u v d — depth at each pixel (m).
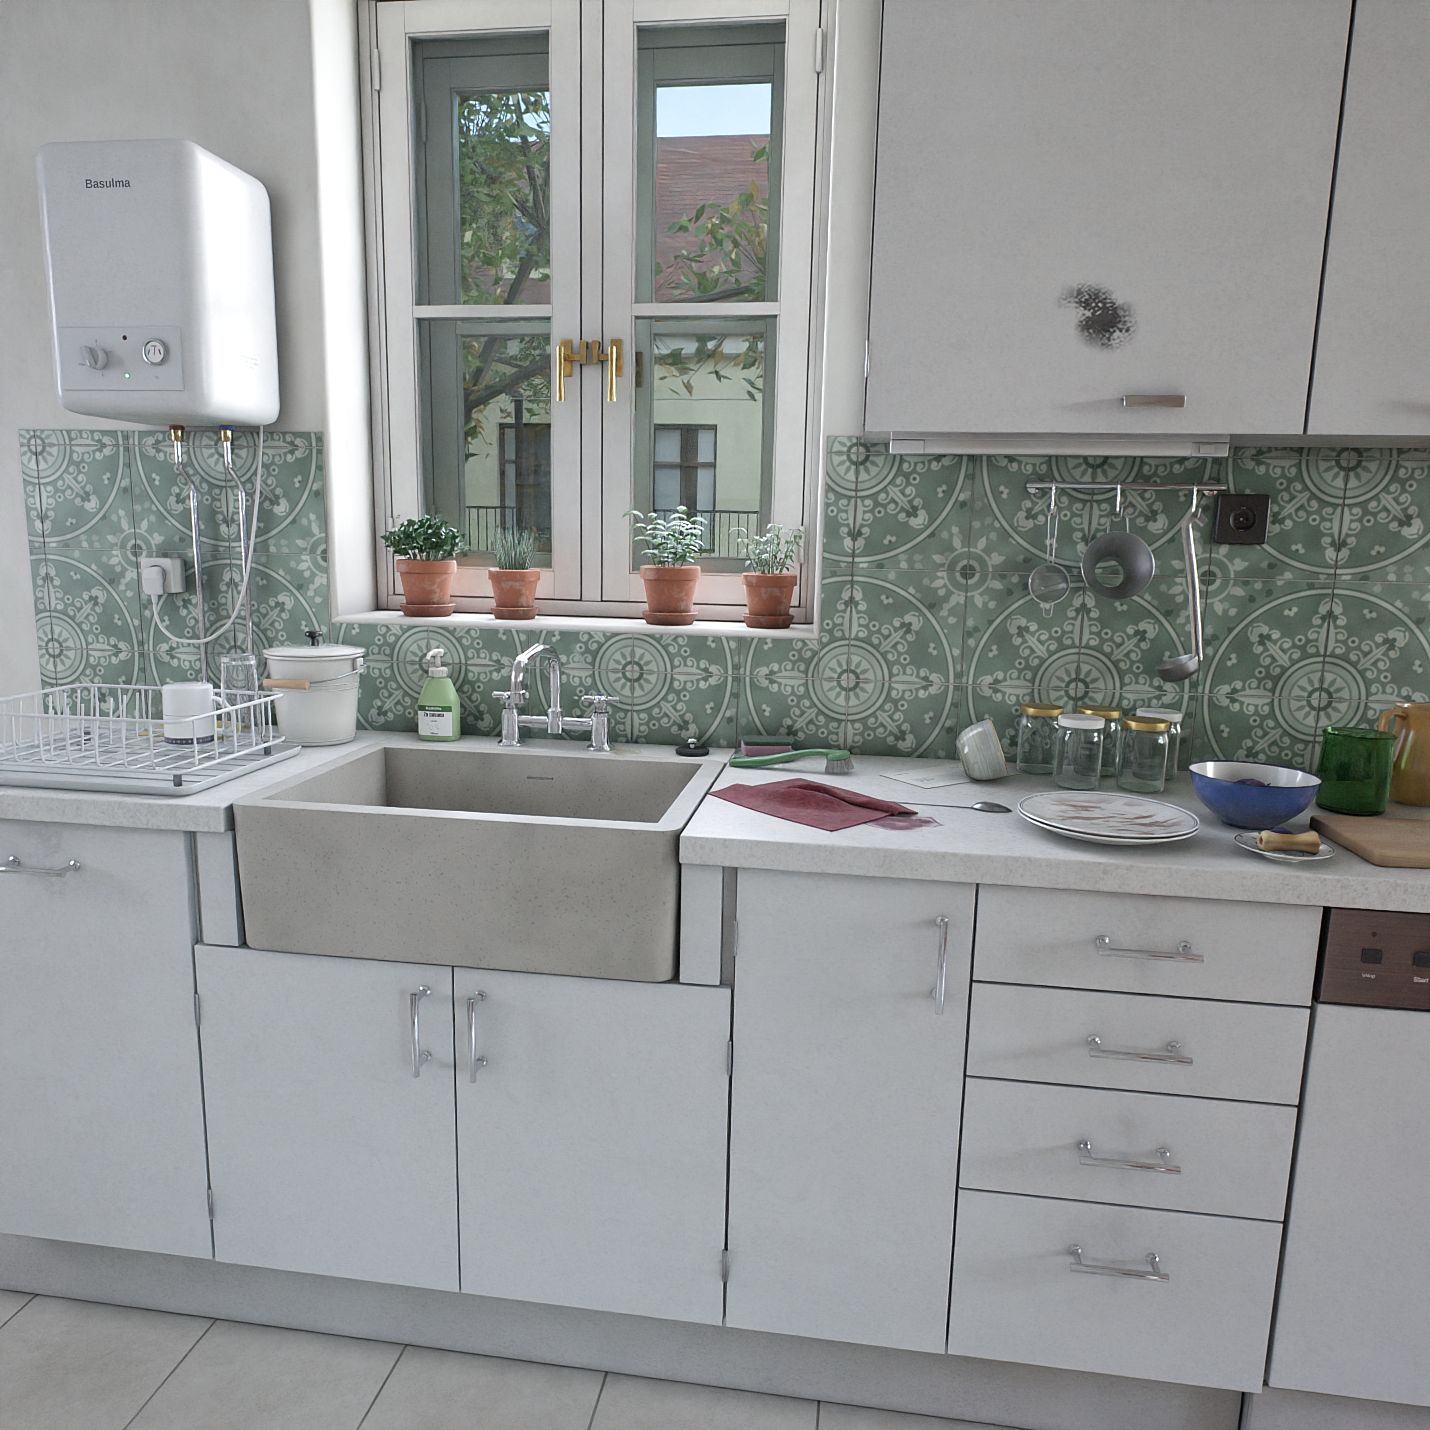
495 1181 1.558
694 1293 1.541
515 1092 1.528
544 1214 1.555
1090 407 1.492
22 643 2.173
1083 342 1.479
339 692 1.913
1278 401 1.455
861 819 1.491
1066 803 1.543
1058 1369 1.547
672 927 1.449
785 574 2.039
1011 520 1.845
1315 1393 1.468
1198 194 1.427
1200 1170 1.398
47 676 2.173
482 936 1.479
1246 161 1.412
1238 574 1.805
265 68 1.905
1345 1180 1.372
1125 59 1.413
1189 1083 1.381
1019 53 1.430
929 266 1.492
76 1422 1.550
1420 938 1.303
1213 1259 1.416
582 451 2.112
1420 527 1.752
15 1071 1.651
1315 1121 1.365
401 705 2.070
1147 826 1.450
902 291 1.502
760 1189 1.497
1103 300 1.465
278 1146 1.603
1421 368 1.423
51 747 1.619
